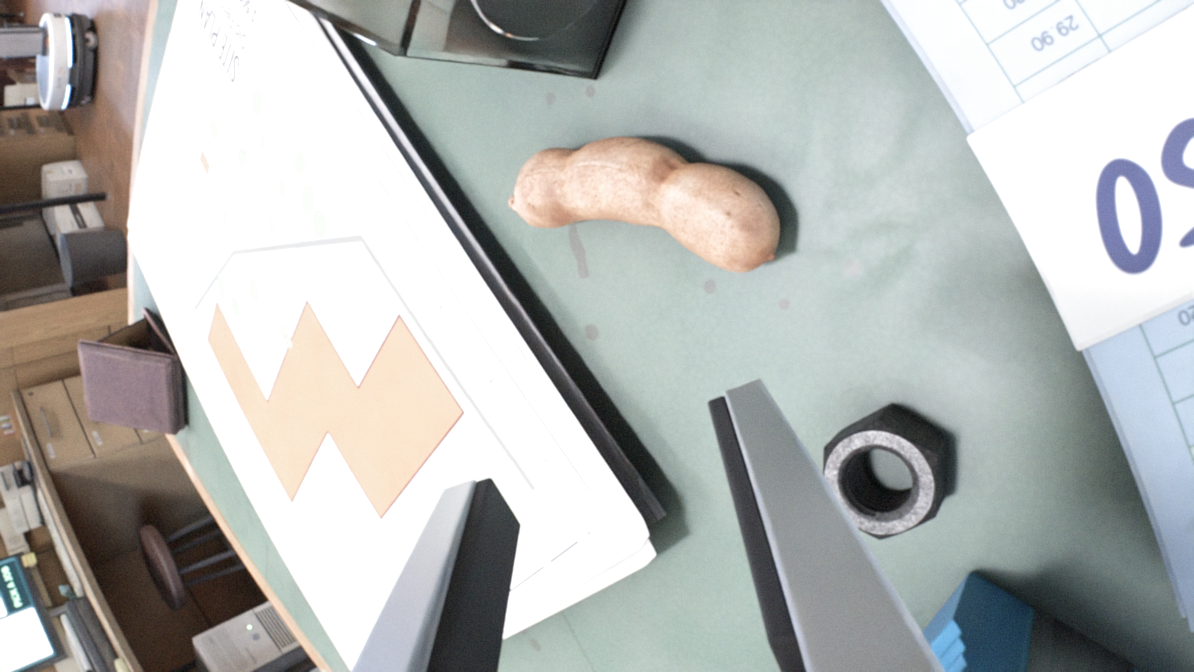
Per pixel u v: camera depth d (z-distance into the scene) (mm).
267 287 340
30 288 3388
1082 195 112
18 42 2479
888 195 162
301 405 343
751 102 177
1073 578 151
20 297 3142
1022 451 154
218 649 1764
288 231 314
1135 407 114
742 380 199
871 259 168
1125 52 101
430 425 275
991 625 147
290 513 388
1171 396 109
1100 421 141
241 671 1744
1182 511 111
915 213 159
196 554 2545
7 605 1821
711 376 205
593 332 228
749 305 192
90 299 2229
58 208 3013
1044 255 119
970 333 157
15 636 1758
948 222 154
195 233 391
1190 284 103
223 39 324
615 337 223
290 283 322
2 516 2151
